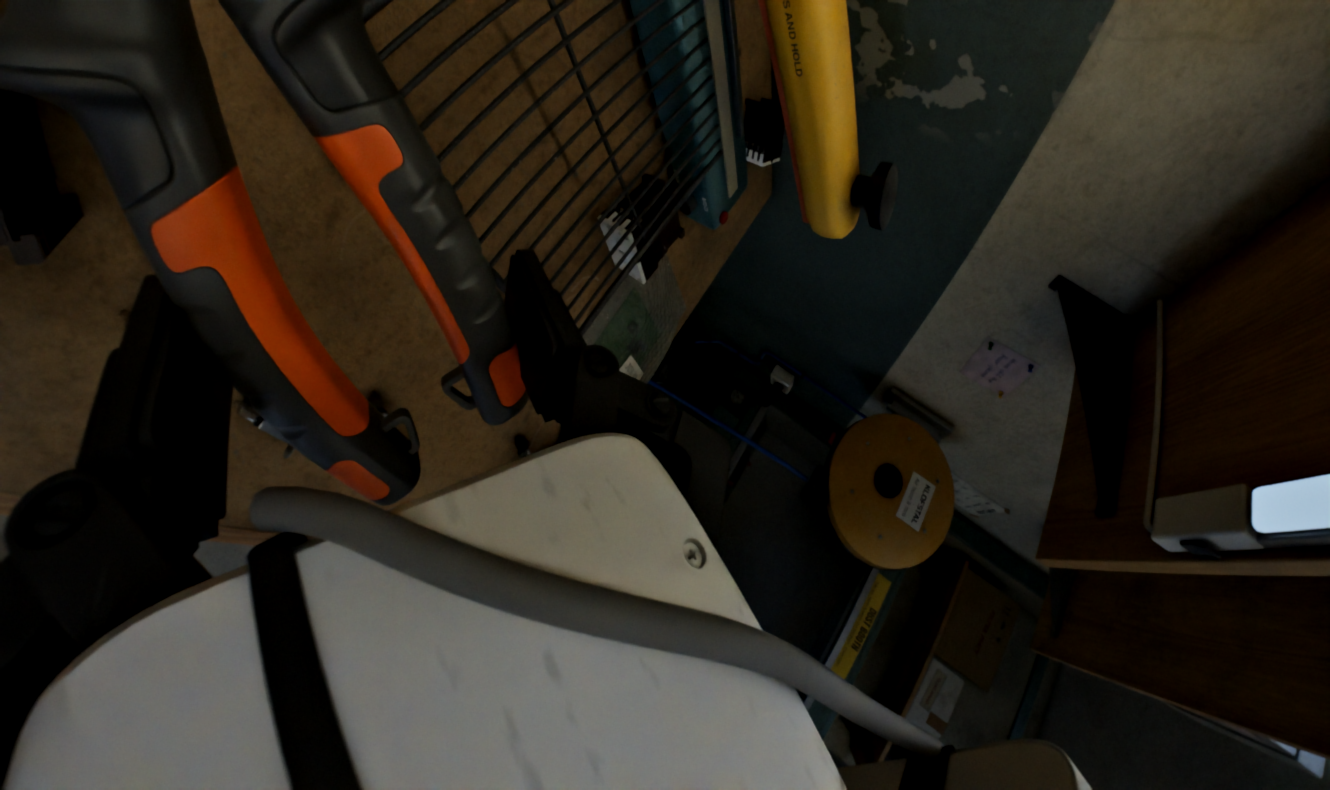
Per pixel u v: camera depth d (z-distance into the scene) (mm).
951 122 345
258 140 106
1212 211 200
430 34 149
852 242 595
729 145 337
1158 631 410
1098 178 266
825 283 733
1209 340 204
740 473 1652
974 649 1137
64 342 63
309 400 62
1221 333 194
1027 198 336
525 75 153
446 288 78
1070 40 217
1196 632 346
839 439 819
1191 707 301
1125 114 217
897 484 705
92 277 68
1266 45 120
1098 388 307
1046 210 327
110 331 76
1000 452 692
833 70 201
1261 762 385
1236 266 192
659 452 103
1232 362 177
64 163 53
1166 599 422
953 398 690
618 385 93
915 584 1494
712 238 519
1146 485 225
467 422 278
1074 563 277
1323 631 187
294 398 59
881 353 768
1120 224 273
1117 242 285
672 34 229
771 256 797
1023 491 722
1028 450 616
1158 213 238
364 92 51
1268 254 163
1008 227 376
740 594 64
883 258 570
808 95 216
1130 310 313
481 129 196
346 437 71
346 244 155
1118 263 296
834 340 870
